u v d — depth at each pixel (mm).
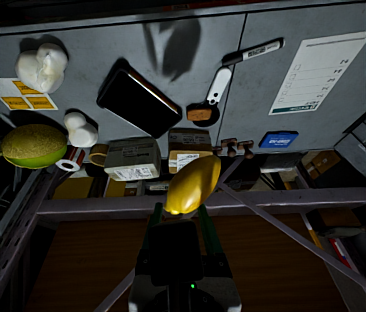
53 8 554
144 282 118
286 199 577
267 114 511
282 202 572
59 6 550
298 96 457
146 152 546
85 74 400
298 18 317
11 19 747
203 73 402
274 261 567
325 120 535
